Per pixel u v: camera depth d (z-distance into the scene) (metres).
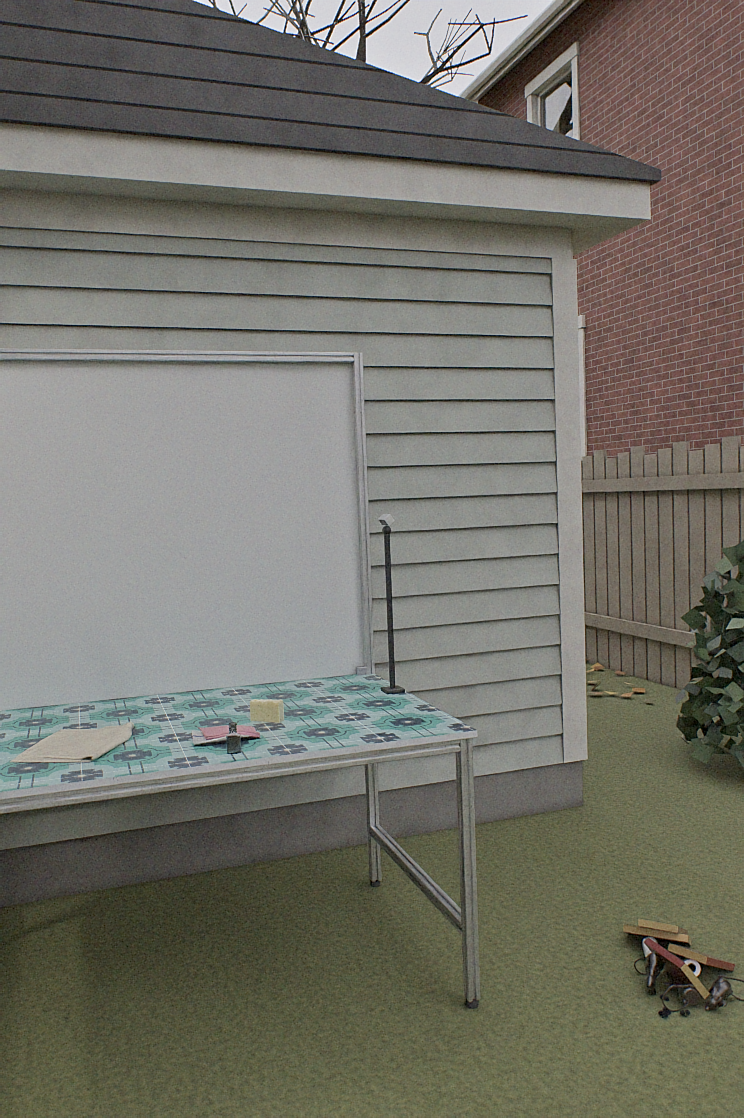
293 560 3.003
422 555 3.515
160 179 2.935
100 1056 2.218
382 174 3.185
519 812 3.729
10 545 2.727
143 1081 2.115
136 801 3.208
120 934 2.843
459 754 2.315
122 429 2.810
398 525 3.474
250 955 2.680
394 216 3.396
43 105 2.779
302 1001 2.425
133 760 2.156
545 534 3.700
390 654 2.778
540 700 3.727
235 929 2.847
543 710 3.746
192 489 2.887
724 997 2.338
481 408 3.574
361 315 3.384
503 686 3.677
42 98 2.777
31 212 2.975
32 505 2.740
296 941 2.754
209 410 2.890
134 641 2.857
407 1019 2.323
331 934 2.790
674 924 2.768
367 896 3.044
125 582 2.838
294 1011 2.379
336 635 3.064
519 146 3.324
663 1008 2.311
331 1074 2.114
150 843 3.229
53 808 3.117
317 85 3.060
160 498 2.857
